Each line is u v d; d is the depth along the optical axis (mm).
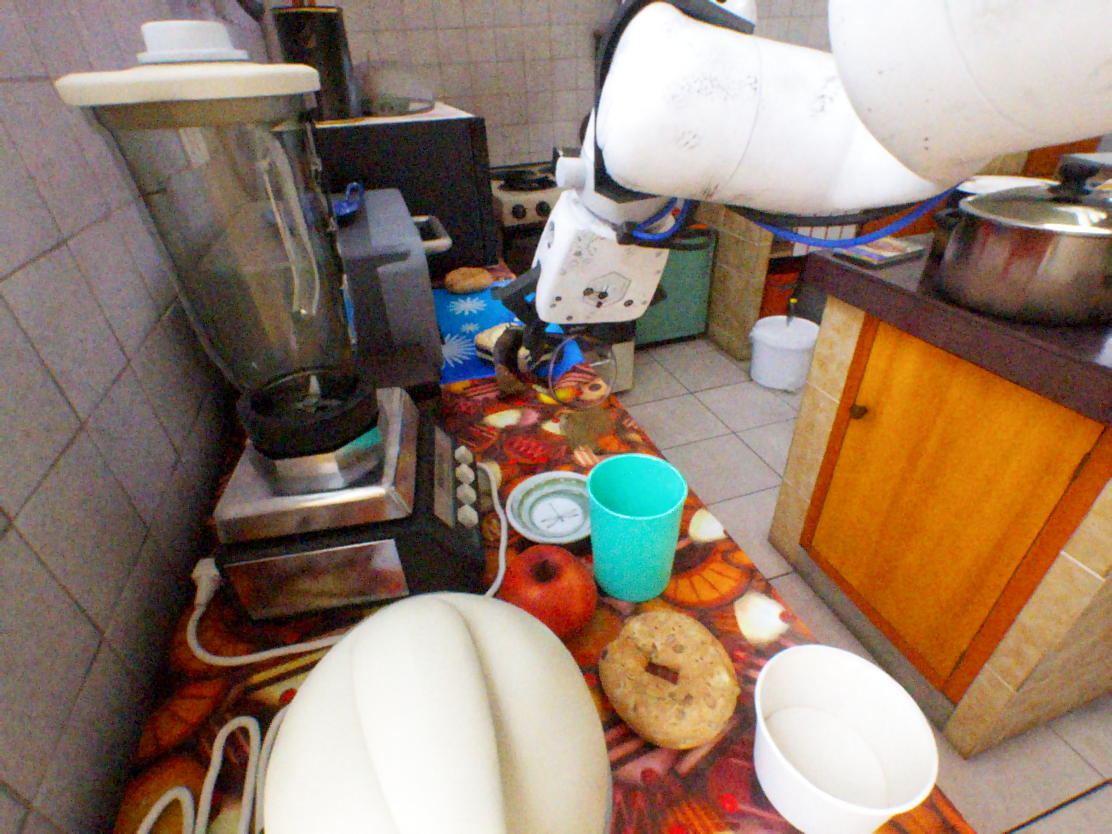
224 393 729
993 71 112
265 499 376
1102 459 765
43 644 325
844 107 252
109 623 392
